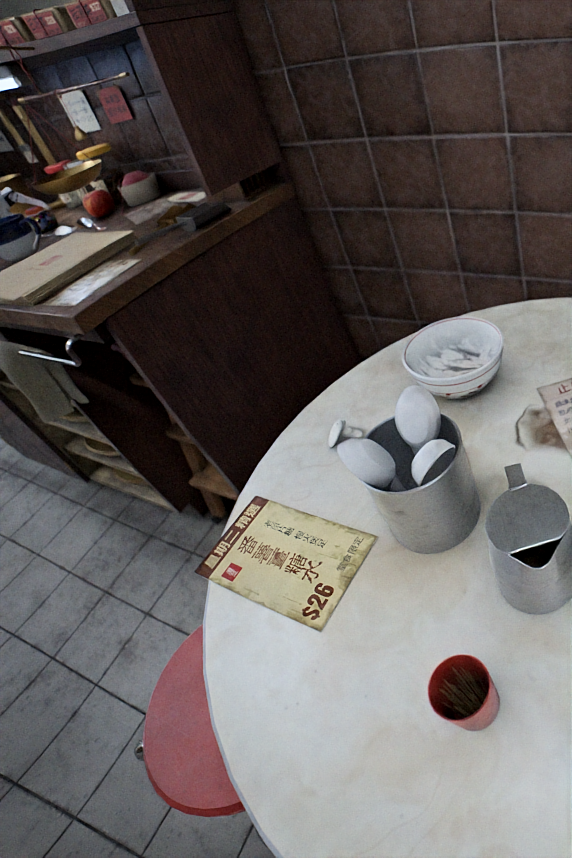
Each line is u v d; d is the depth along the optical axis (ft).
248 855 2.256
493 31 2.335
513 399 1.910
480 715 0.930
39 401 2.371
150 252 2.407
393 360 2.142
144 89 2.916
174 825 2.337
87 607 3.428
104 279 2.172
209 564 1.354
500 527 1.105
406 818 0.879
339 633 1.206
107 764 2.558
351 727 1.023
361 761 0.965
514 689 1.098
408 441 1.338
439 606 1.268
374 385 2.012
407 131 2.811
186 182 3.357
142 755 1.684
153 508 4.285
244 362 3.033
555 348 2.159
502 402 1.899
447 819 0.880
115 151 3.350
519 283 3.406
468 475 1.363
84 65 2.852
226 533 1.444
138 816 2.358
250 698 1.061
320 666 1.135
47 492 4.414
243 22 2.496
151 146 3.251
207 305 2.688
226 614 1.235
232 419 2.975
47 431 3.758
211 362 2.766
